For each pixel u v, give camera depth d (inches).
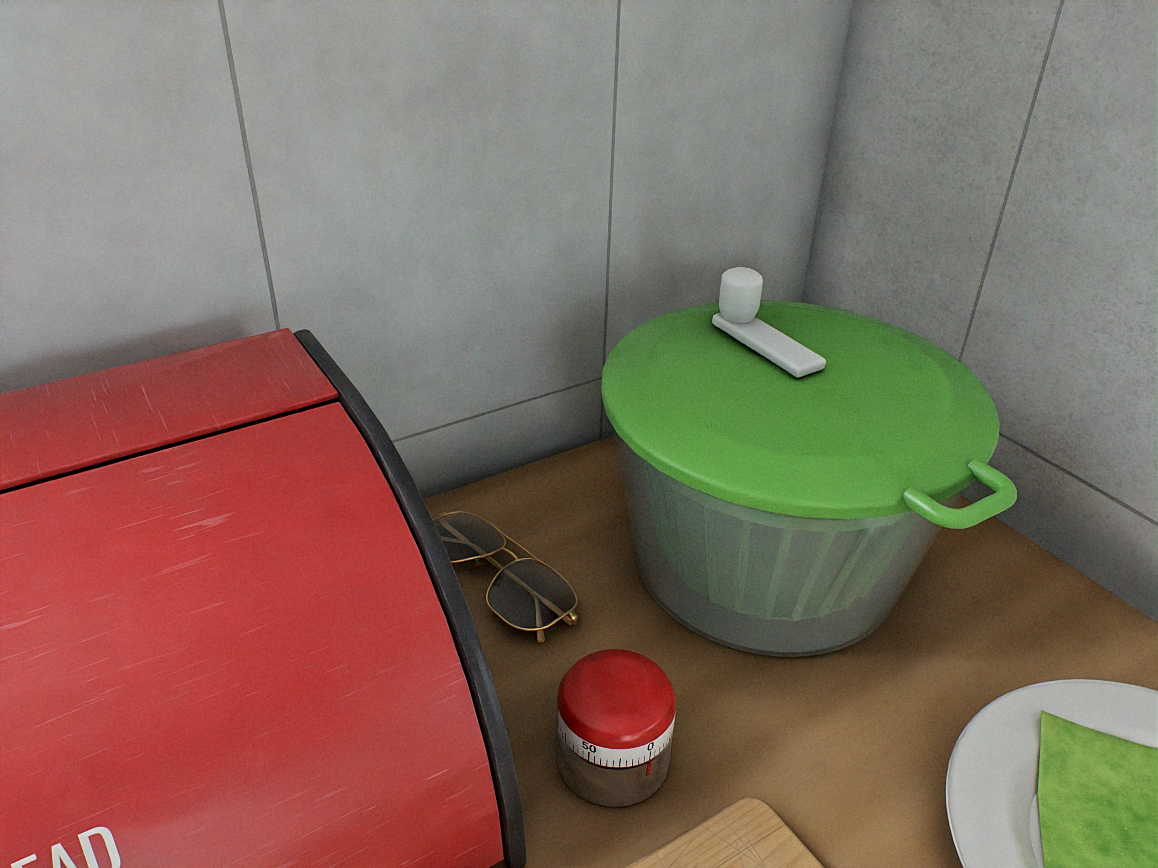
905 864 18.44
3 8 17.18
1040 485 27.09
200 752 14.67
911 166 27.80
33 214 19.08
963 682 22.34
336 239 22.85
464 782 16.73
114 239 20.14
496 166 24.23
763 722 21.23
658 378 21.83
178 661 14.90
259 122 20.56
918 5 26.09
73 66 18.21
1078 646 23.40
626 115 25.61
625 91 25.22
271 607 15.68
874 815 19.33
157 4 18.45
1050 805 19.31
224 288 21.95
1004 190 25.44
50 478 19.84
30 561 15.15
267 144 20.88
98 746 14.13
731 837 18.33
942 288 28.08
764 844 18.22
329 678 15.66
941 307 28.31
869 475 19.11
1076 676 22.58
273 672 15.35
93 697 14.32
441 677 16.46
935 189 27.31
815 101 29.10
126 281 20.69
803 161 30.09
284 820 15.17
